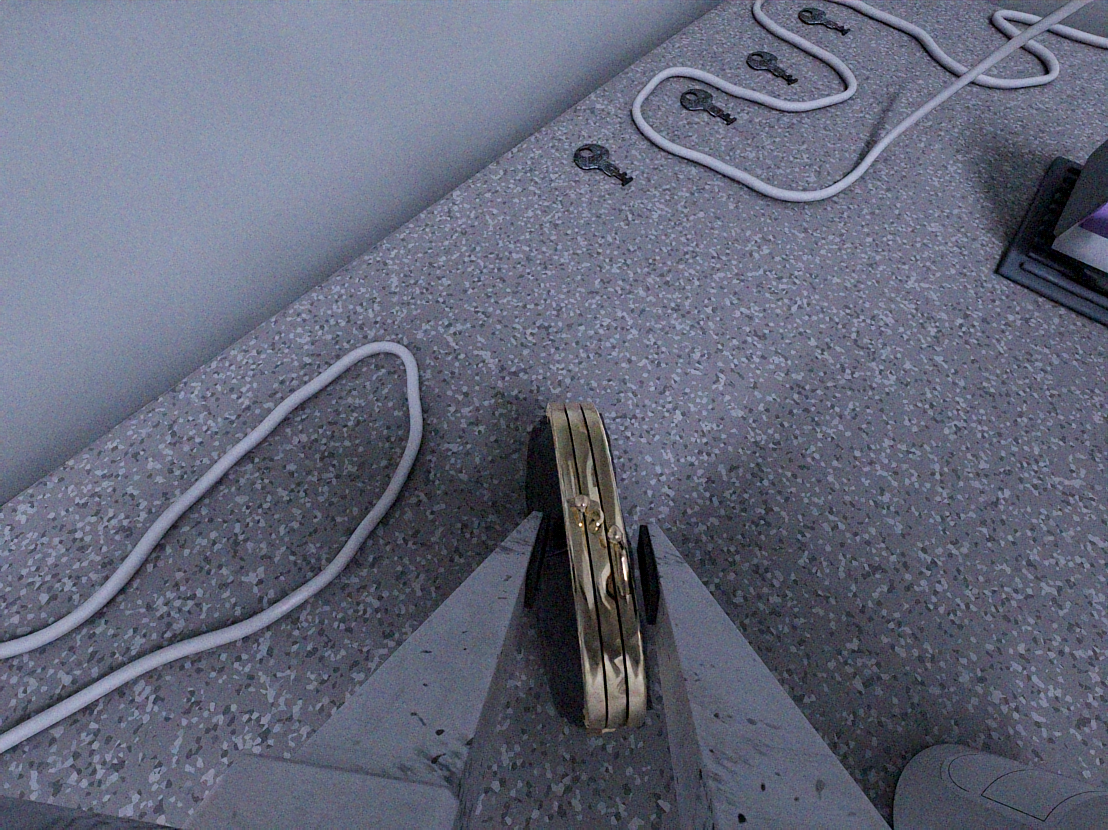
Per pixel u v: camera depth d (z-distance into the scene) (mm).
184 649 170
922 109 279
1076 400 226
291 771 51
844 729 166
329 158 230
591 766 160
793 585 187
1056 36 372
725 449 213
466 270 257
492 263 260
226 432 213
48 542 191
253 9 173
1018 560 193
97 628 177
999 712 169
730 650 81
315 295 248
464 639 79
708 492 204
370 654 175
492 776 159
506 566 104
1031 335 243
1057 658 177
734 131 314
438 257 261
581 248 266
